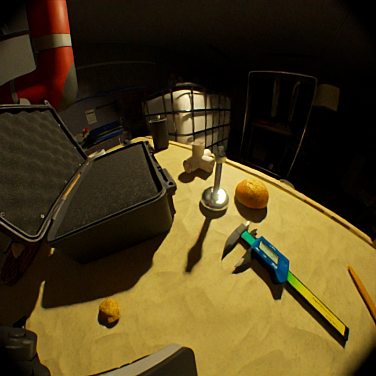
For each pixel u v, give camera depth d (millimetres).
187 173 294
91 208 119
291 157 2290
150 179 161
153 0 362
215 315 80
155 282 112
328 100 503
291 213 162
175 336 66
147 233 145
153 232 150
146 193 136
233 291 96
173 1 409
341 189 1081
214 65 2380
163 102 908
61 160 154
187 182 264
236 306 83
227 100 1260
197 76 2325
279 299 74
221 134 1457
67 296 73
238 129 4413
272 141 3385
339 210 813
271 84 3103
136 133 2002
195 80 2352
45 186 103
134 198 130
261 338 50
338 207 855
